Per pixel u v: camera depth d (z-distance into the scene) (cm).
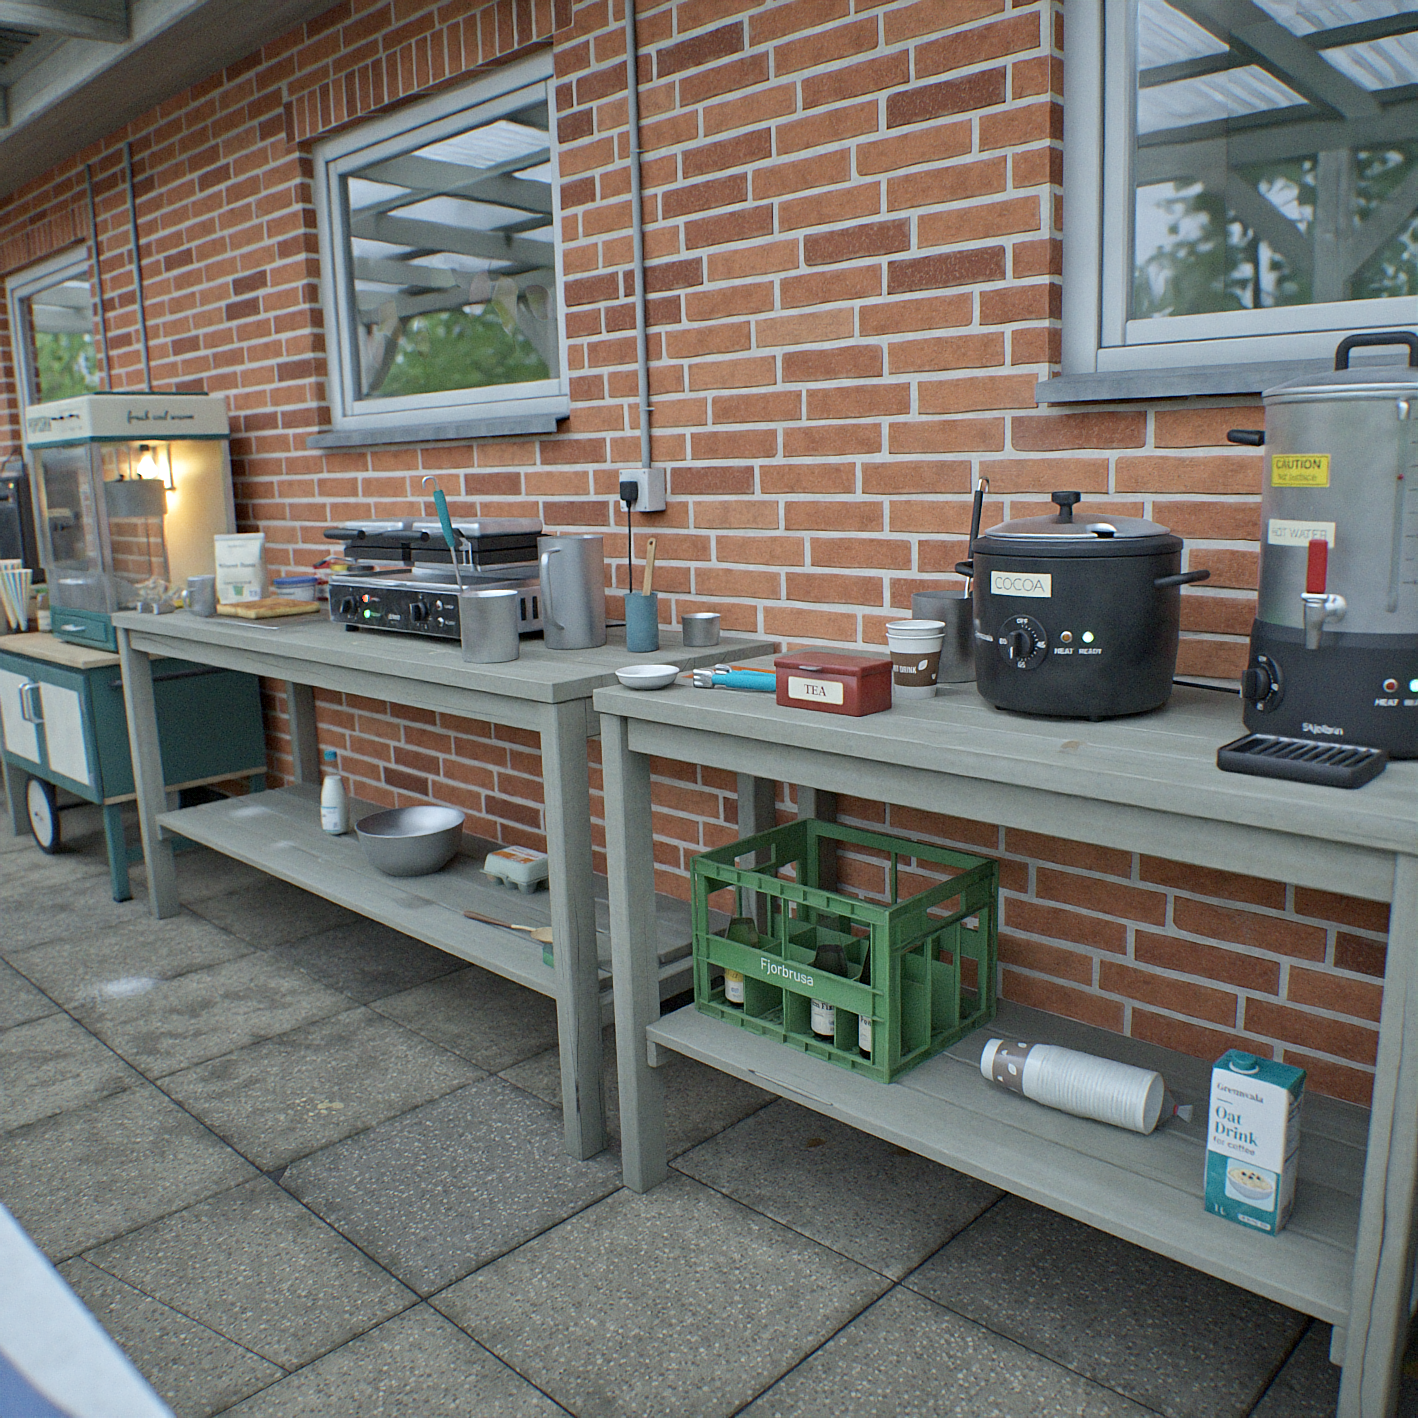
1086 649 154.2
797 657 174.8
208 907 352.0
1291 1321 169.6
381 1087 245.8
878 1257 188.4
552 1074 249.7
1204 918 186.8
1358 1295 124.3
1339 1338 129.0
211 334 380.7
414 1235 197.1
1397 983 117.3
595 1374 165.1
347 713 357.4
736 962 200.2
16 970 309.8
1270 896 179.1
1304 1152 158.7
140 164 398.8
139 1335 173.8
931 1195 204.1
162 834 338.4
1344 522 131.5
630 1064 202.9
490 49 268.9
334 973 303.1
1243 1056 143.1
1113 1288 178.7
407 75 291.0
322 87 317.1
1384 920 168.3
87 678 342.8
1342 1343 128.8
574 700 204.5
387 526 259.3
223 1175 215.0
